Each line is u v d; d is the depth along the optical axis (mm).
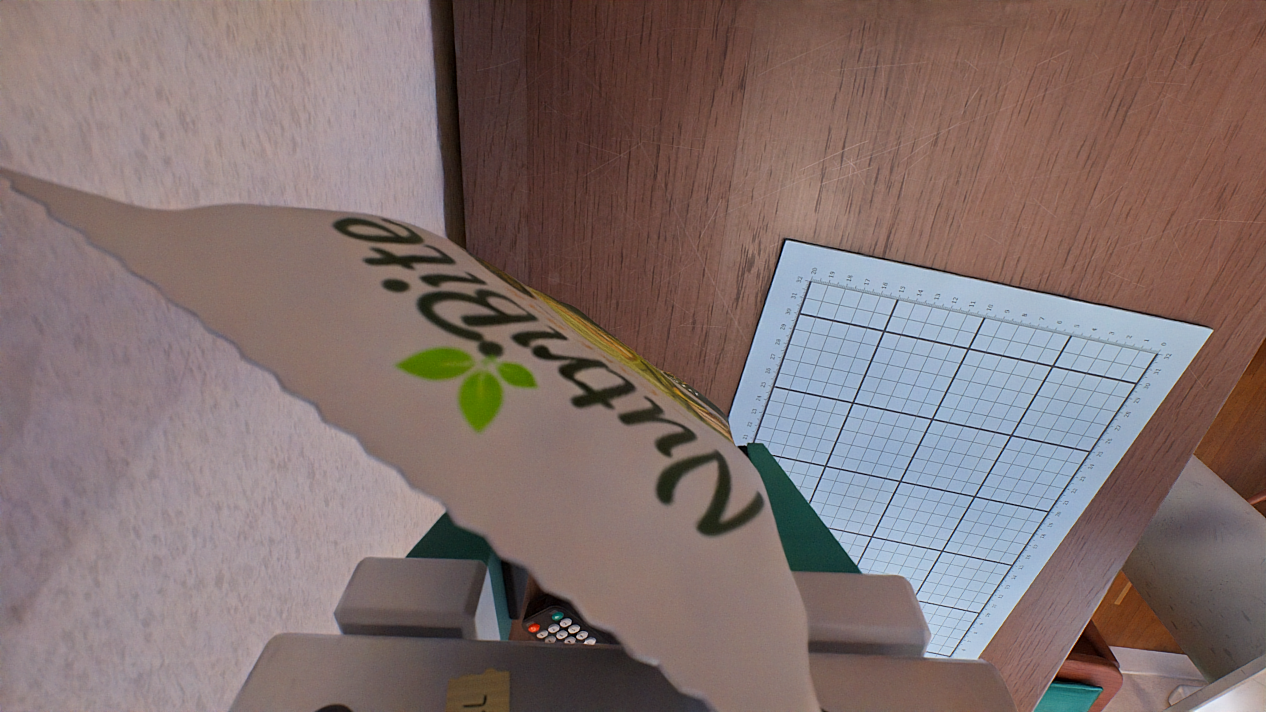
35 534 137
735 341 384
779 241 352
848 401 393
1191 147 312
